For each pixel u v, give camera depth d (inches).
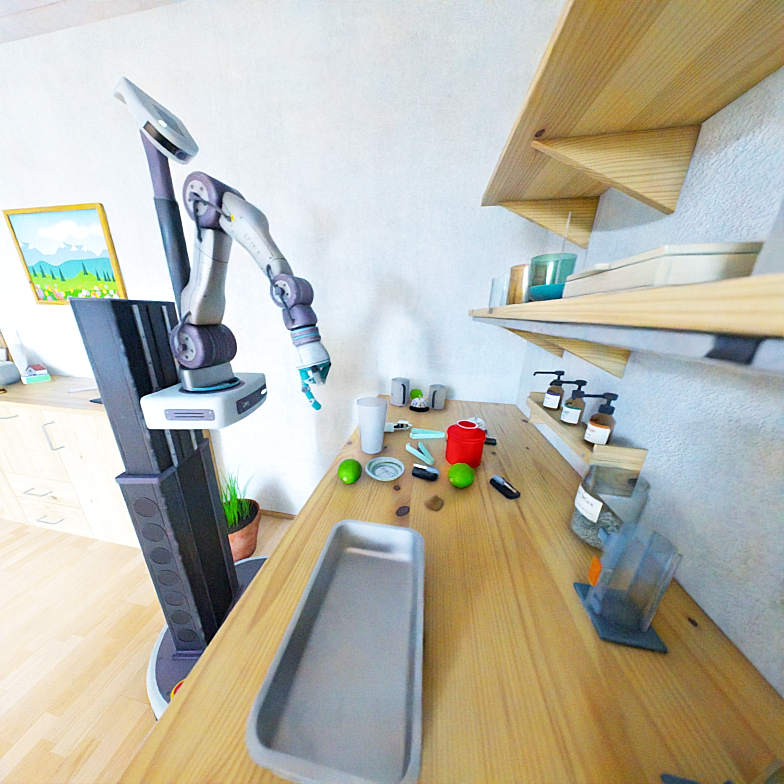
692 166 16.89
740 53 11.94
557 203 27.05
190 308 22.35
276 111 40.76
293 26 37.28
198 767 9.05
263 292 49.97
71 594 48.21
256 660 11.84
